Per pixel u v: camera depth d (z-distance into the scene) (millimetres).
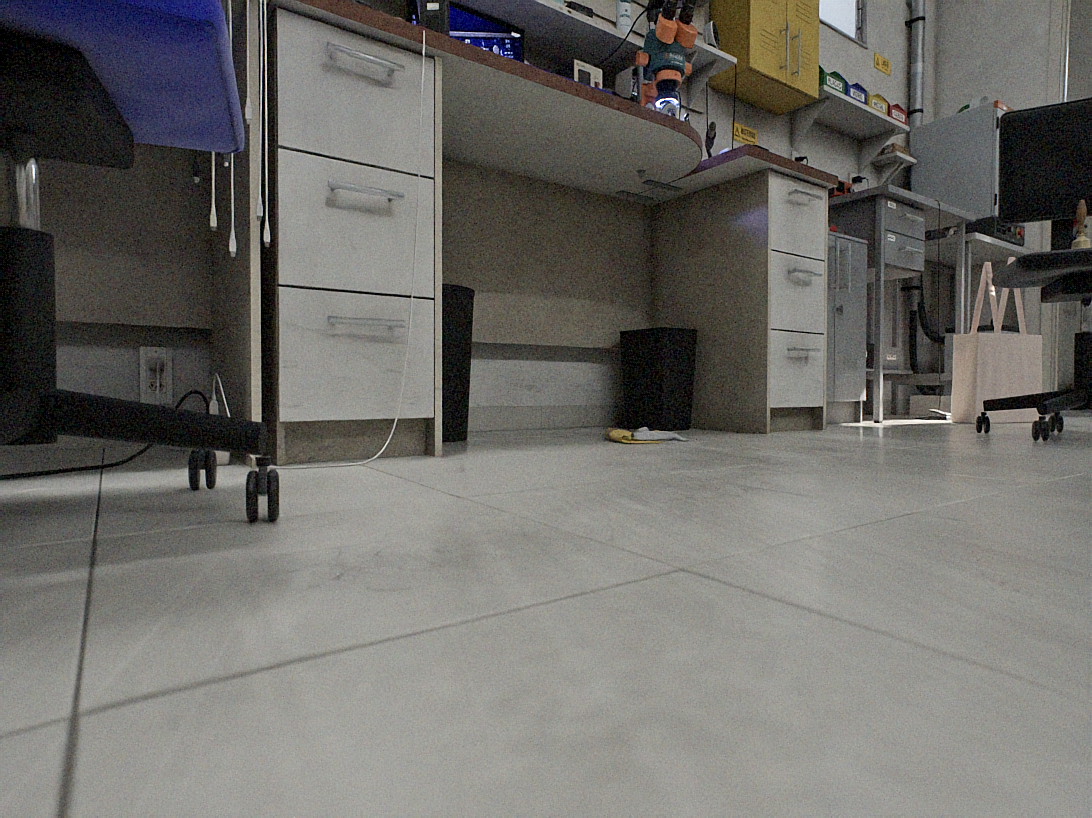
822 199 2358
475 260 2226
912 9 4119
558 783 270
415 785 268
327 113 1345
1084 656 402
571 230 2470
